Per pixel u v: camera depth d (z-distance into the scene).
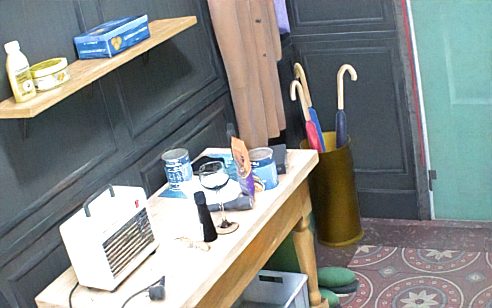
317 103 3.359
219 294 1.916
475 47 2.880
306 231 2.451
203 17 2.596
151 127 2.342
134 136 2.254
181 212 2.144
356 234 3.309
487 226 3.175
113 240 1.762
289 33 3.255
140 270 1.865
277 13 3.008
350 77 3.218
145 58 2.295
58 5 1.928
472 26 2.845
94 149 2.091
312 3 3.137
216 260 1.841
